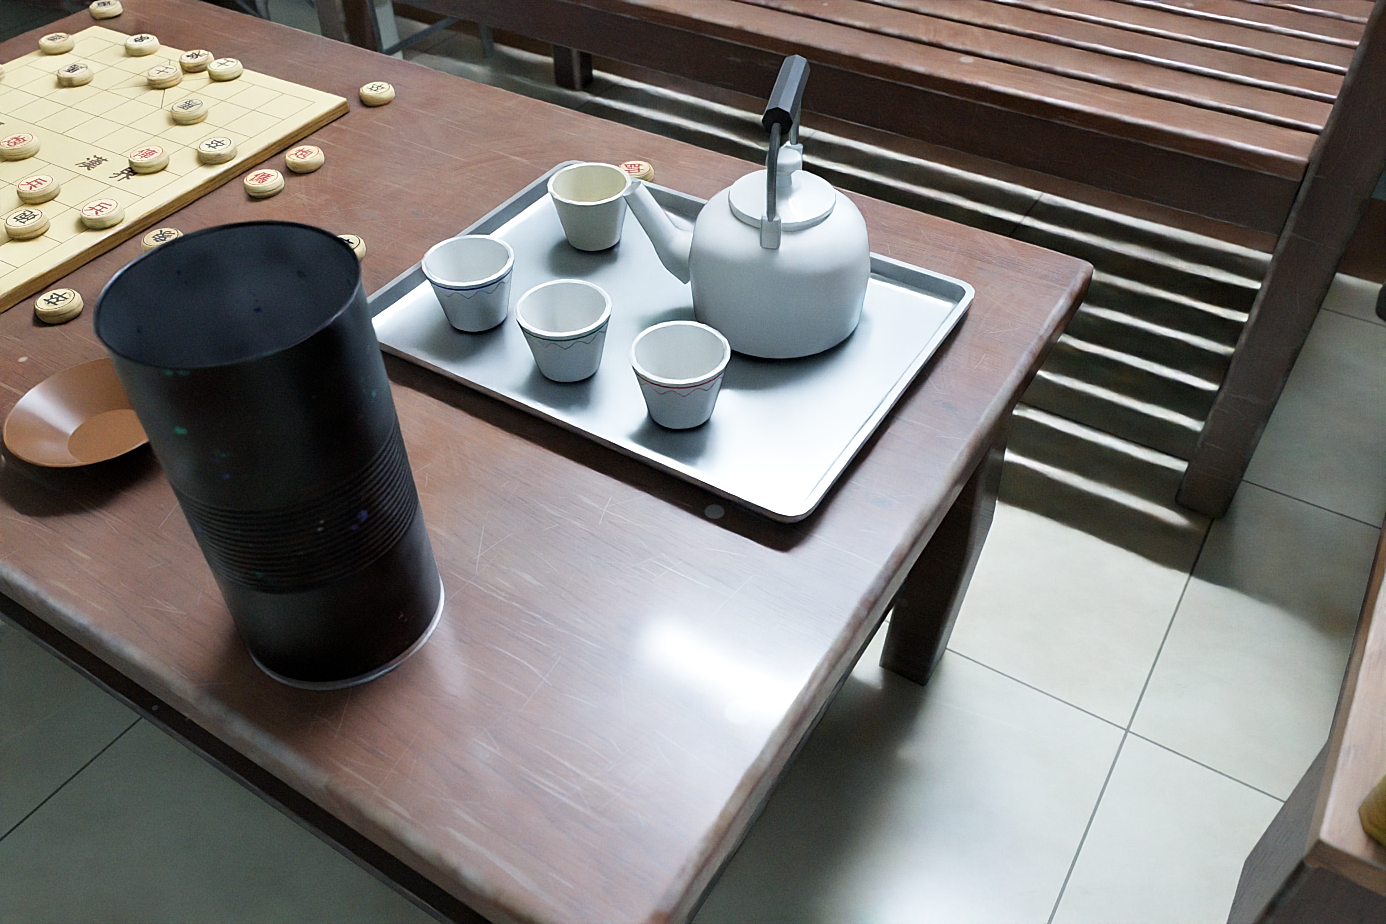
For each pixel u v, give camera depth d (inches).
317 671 20.88
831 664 21.74
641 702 20.99
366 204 34.23
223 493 17.64
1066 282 30.77
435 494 25.07
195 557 23.78
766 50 46.69
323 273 19.13
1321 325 58.49
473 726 20.65
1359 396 54.32
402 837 19.19
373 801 19.58
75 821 38.75
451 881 18.90
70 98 38.68
